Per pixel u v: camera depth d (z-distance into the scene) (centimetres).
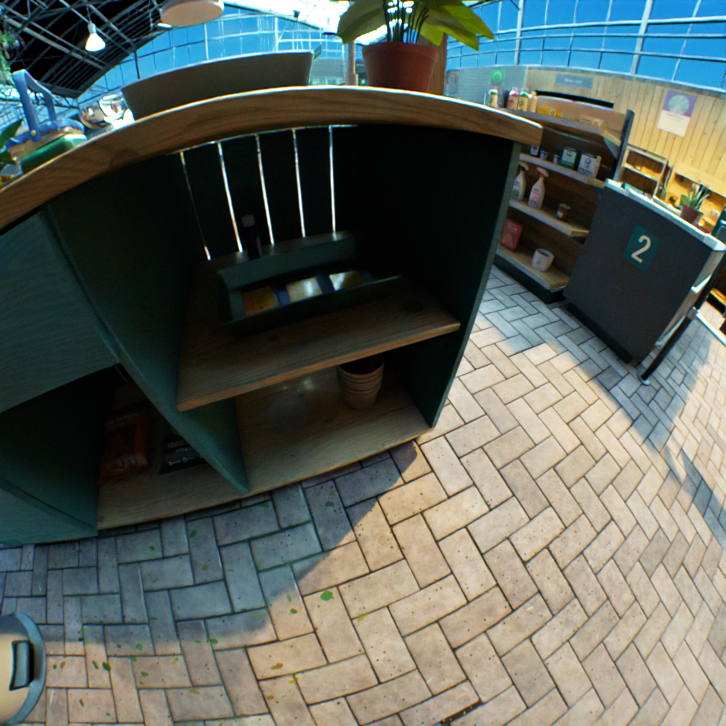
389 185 65.3
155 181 45.8
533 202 142.1
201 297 64.3
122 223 30.9
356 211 89.8
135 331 32.9
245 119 17.7
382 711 36.8
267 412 89.2
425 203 54.6
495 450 91.5
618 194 91.7
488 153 34.4
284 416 88.4
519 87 394.1
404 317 58.0
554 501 76.5
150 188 42.9
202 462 70.4
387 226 74.0
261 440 82.0
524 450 90.9
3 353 17.0
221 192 67.8
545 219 132.8
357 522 75.7
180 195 62.6
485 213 40.5
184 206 65.4
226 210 72.3
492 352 125.9
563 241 152.3
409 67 26.0
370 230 85.4
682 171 198.7
